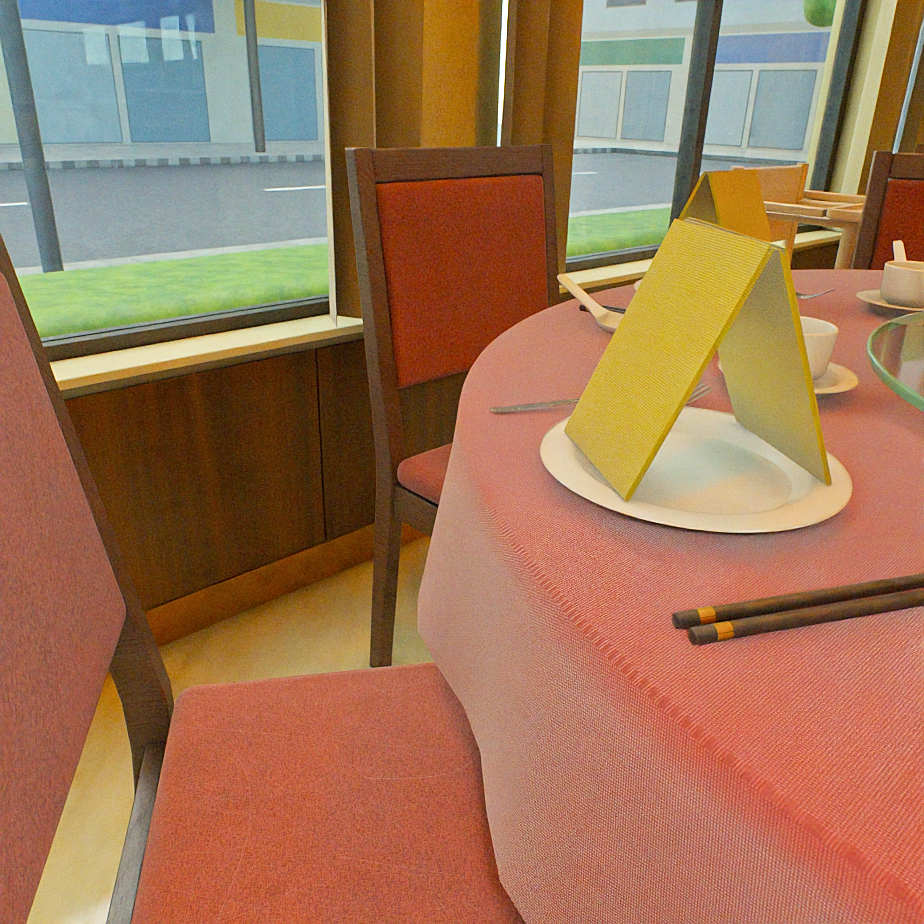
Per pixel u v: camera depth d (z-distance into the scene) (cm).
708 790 31.7
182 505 147.8
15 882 42.3
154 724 75.6
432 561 63.7
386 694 76.3
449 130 162.7
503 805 45.6
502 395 68.4
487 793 49.3
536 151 138.2
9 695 45.5
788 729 32.2
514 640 45.2
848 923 27.2
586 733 37.9
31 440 55.3
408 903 56.4
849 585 40.0
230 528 156.7
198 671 148.0
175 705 75.3
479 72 163.1
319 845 60.6
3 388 52.4
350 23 133.2
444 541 60.7
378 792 65.5
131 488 139.8
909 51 271.9
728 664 35.9
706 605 40.2
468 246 130.3
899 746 31.5
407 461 126.4
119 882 62.8
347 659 152.3
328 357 159.4
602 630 38.1
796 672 35.5
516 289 139.9
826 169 298.6
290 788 65.6
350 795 65.1
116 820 117.0
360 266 119.1
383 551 135.9
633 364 50.5
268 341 148.1
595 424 52.4
